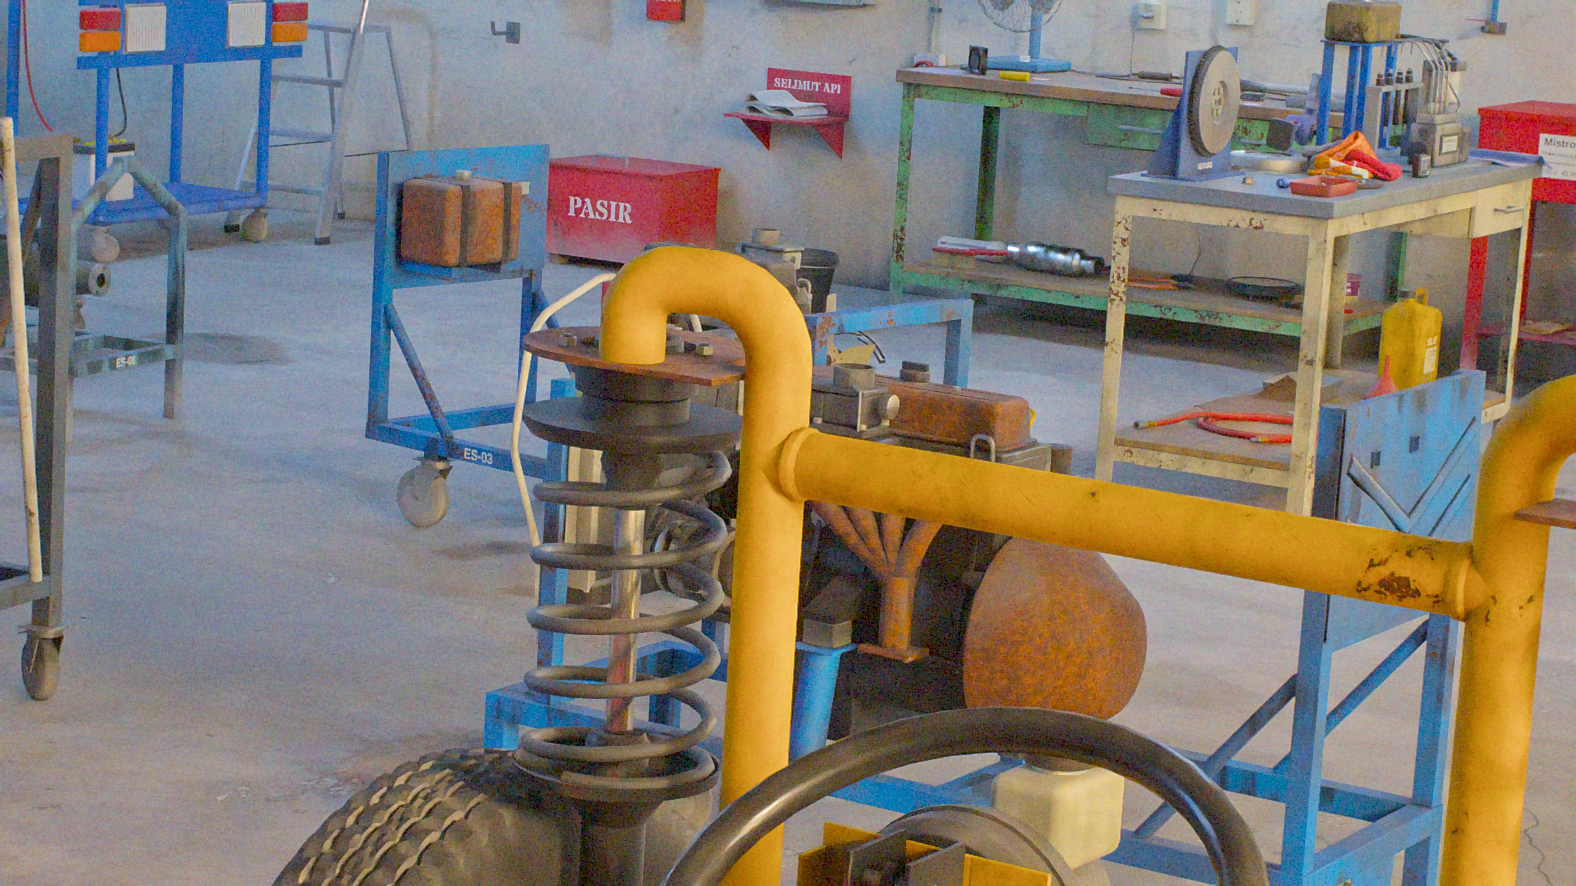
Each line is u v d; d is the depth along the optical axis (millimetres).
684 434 2628
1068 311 12592
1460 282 11878
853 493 2536
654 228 12866
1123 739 2029
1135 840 5081
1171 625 7913
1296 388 9721
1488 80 11745
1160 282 12063
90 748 6429
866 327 7735
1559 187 11059
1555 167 11056
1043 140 12556
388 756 6494
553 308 5546
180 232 9541
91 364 9259
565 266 13060
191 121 14384
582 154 13497
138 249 12827
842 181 12968
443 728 6705
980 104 11880
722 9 13121
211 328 11175
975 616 5289
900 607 5329
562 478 5553
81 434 9338
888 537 5331
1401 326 9949
